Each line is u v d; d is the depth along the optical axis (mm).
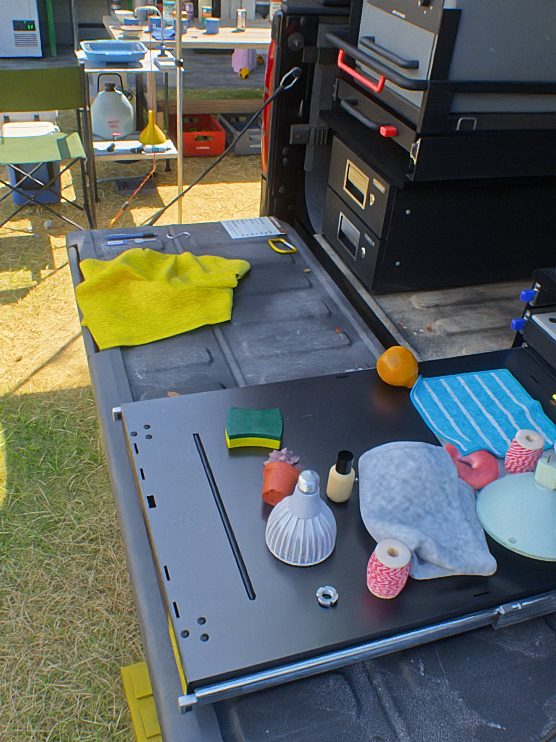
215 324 1502
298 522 888
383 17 1522
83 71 2985
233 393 1181
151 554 969
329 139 1869
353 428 1136
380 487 953
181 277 1600
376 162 1541
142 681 1658
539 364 1337
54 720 1620
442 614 868
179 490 995
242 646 808
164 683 848
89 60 3644
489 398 1227
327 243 1849
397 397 1211
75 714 1638
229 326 1503
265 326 1515
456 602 882
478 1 1287
